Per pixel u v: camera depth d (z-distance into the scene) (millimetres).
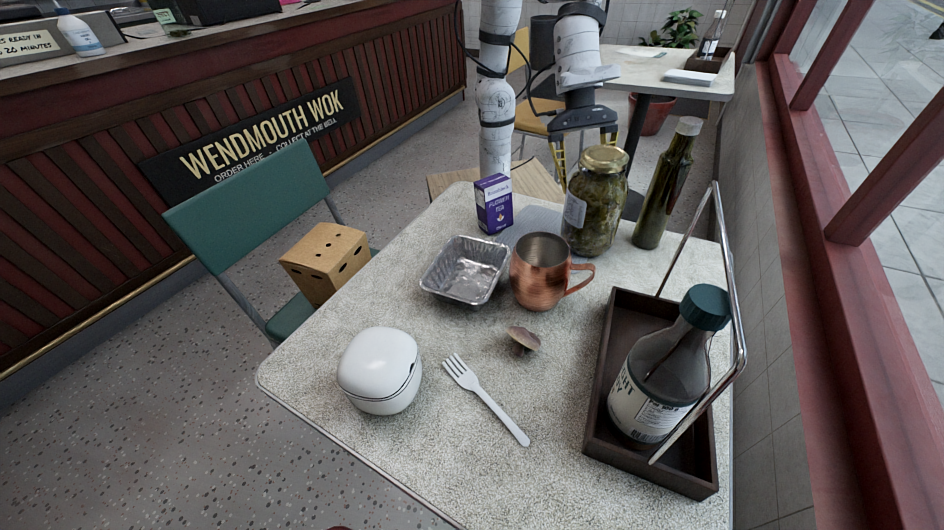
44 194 1177
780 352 733
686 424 284
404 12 2356
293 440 1135
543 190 1075
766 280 914
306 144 904
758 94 1697
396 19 2312
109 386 1314
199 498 1029
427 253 675
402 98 2587
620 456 367
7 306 1185
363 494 1014
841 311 688
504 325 541
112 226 1359
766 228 1032
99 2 2593
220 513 999
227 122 1596
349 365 405
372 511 983
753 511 646
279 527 968
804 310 760
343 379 401
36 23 1157
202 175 1559
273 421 1184
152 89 1344
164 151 1425
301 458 1094
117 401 1268
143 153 1376
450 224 739
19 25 1130
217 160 1595
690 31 2100
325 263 770
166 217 668
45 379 1344
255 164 802
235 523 980
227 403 1240
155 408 1241
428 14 2551
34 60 1176
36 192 1163
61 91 1149
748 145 1559
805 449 565
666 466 352
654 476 366
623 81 1357
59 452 1147
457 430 430
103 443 1161
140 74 1302
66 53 1230
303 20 1718
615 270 616
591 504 368
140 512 1012
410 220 1991
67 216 1239
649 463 353
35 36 1163
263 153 1771
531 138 2700
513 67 1786
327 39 1920
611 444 370
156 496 1039
